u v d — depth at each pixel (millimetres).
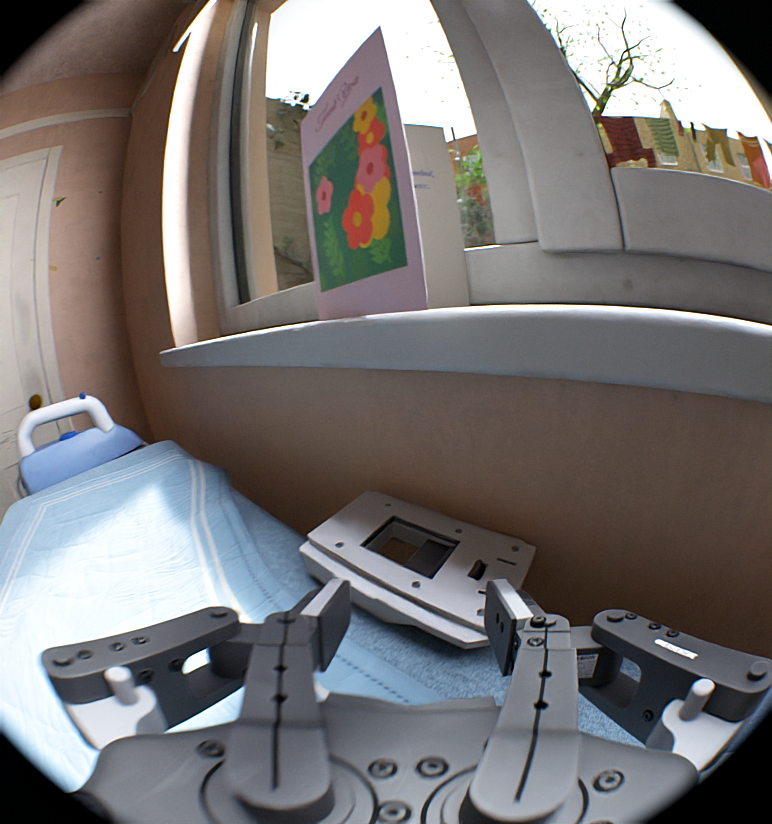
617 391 115
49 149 370
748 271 84
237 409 363
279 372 277
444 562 158
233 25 269
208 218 478
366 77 97
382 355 158
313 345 190
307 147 170
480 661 112
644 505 114
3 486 487
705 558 88
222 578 180
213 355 298
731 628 62
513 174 180
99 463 406
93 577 154
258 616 150
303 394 262
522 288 211
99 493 294
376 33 76
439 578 144
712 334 61
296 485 322
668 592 105
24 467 274
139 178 522
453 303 236
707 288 116
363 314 163
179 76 294
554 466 145
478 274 229
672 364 75
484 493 178
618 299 166
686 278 126
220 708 85
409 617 129
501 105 156
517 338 113
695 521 94
